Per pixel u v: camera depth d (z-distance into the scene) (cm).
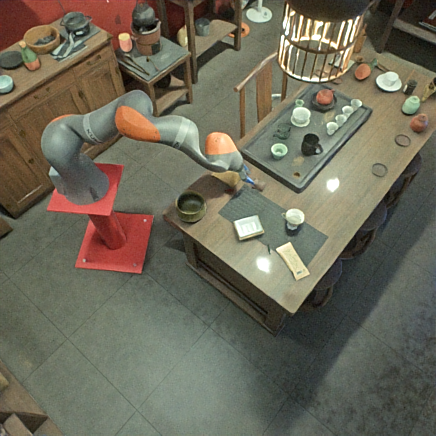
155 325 234.3
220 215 190.2
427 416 210.1
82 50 233.2
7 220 270.8
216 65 354.6
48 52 230.1
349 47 110.7
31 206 276.1
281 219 188.9
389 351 227.2
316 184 199.9
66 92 239.6
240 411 210.9
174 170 293.6
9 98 212.2
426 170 294.8
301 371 221.4
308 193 197.0
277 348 227.8
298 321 235.9
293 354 226.1
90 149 285.4
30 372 220.4
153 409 211.2
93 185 195.1
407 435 205.5
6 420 165.6
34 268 252.6
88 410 210.8
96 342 229.0
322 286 201.2
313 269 176.0
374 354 226.3
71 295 243.5
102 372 220.6
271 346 228.4
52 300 241.8
